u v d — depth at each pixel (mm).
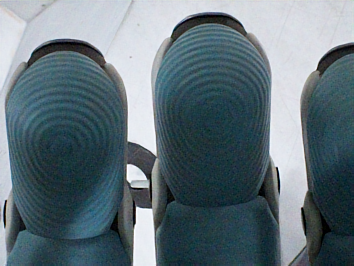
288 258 504
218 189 119
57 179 108
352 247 119
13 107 106
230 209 122
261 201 124
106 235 117
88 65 106
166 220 124
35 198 112
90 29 428
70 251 115
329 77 111
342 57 113
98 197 112
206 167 117
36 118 104
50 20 367
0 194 482
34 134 105
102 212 114
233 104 111
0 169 449
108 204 114
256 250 123
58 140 105
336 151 111
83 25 413
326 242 121
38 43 373
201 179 118
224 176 118
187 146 115
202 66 110
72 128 104
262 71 113
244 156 117
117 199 116
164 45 115
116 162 111
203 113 111
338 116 109
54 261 115
